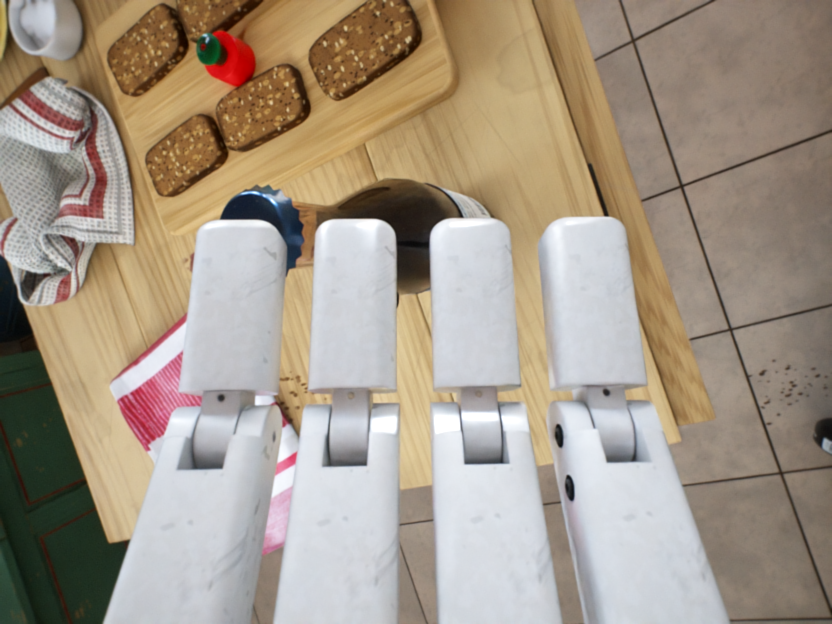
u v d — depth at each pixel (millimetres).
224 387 71
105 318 505
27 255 461
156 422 479
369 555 59
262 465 69
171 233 434
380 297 75
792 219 881
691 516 63
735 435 963
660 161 944
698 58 899
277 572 1469
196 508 62
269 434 72
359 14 330
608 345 73
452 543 60
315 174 390
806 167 864
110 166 460
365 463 71
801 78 850
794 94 856
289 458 421
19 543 1242
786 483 945
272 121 368
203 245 77
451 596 57
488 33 326
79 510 1380
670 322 335
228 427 70
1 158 452
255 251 77
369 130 350
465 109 339
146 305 481
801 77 850
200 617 55
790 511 948
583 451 67
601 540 61
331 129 361
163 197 431
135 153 458
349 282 75
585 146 339
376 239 77
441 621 56
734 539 991
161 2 401
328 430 71
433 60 326
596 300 75
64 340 534
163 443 68
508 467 66
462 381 71
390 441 68
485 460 71
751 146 888
